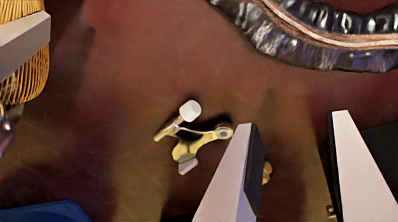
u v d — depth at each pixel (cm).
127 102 30.3
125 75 28.6
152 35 26.3
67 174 36.7
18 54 17.2
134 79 28.8
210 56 27.1
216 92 29.2
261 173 14.0
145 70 28.2
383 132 29.8
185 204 38.9
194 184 36.7
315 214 38.8
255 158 13.4
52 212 40.1
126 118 31.5
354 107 29.5
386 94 28.5
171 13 25.1
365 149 11.3
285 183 35.9
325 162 30.6
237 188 11.8
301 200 37.4
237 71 27.8
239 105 29.9
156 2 24.7
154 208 39.6
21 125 32.6
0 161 35.9
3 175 37.3
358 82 27.9
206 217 11.3
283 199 37.5
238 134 14.0
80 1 24.9
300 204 37.9
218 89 29.0
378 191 10.0
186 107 28.9
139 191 37.8
